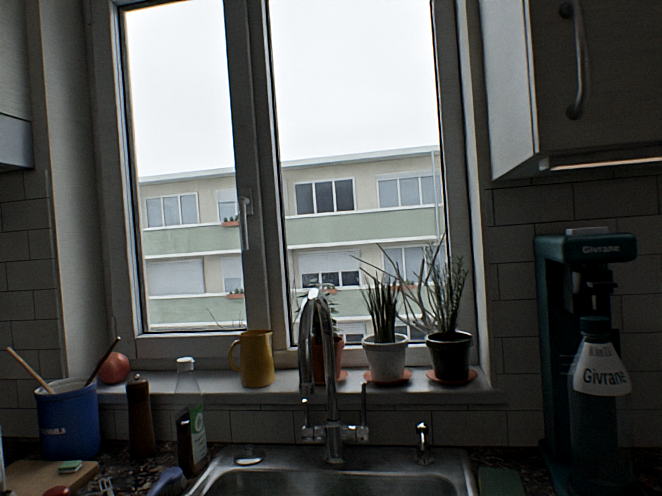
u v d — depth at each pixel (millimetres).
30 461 916
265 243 1130
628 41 532
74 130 1152
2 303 1098
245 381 999
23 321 1088
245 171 1110
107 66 1173
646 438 835
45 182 1063
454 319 951
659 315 825
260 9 1113
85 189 1179
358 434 858
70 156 1133
